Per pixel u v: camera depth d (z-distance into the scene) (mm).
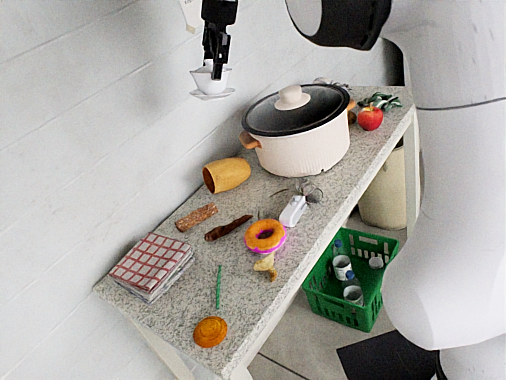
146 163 1044
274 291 787
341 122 1006
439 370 508
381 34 345
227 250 927
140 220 1064
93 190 937
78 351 988
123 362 1112
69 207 897
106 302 1028
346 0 309
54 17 789
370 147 1097
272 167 1077
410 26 307
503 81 272
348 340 1583
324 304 1621
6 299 823
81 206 920
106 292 932
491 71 272
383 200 1875
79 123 876
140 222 1066
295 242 882
